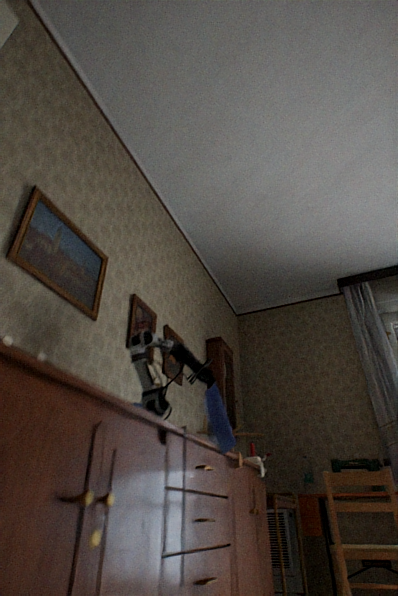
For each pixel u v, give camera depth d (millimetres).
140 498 876
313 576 2729
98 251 1741
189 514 1100
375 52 1937
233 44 1902
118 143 2245
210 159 2507
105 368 1619
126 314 1891
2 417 574
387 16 1799
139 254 2186
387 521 2716
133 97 2138
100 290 1686
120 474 823
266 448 3335
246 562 1463
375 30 1850
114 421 882
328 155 2483
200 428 2489
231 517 1423
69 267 1521
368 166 2561
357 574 2633
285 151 2455
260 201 2839
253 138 2371
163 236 2614
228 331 3734
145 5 1756
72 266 1541
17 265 1259
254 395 3640
